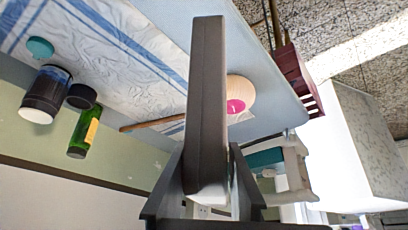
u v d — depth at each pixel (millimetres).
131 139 591
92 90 366
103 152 517
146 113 432
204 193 116
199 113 126
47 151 427
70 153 357
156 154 644
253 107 408
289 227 64
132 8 246
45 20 262
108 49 298
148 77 343
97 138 516
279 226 65
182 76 338
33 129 420
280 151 507
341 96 1567
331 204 1392
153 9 249
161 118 438
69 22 264
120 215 501
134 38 280
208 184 112
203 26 154
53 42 290
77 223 428
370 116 1604
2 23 267
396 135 2392
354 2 1156
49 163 423
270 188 1056
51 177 419
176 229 62
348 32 1311
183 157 116
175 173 95
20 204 371
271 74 333
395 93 1785
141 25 264
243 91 311
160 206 66
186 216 650
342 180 1363
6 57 318
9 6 248
